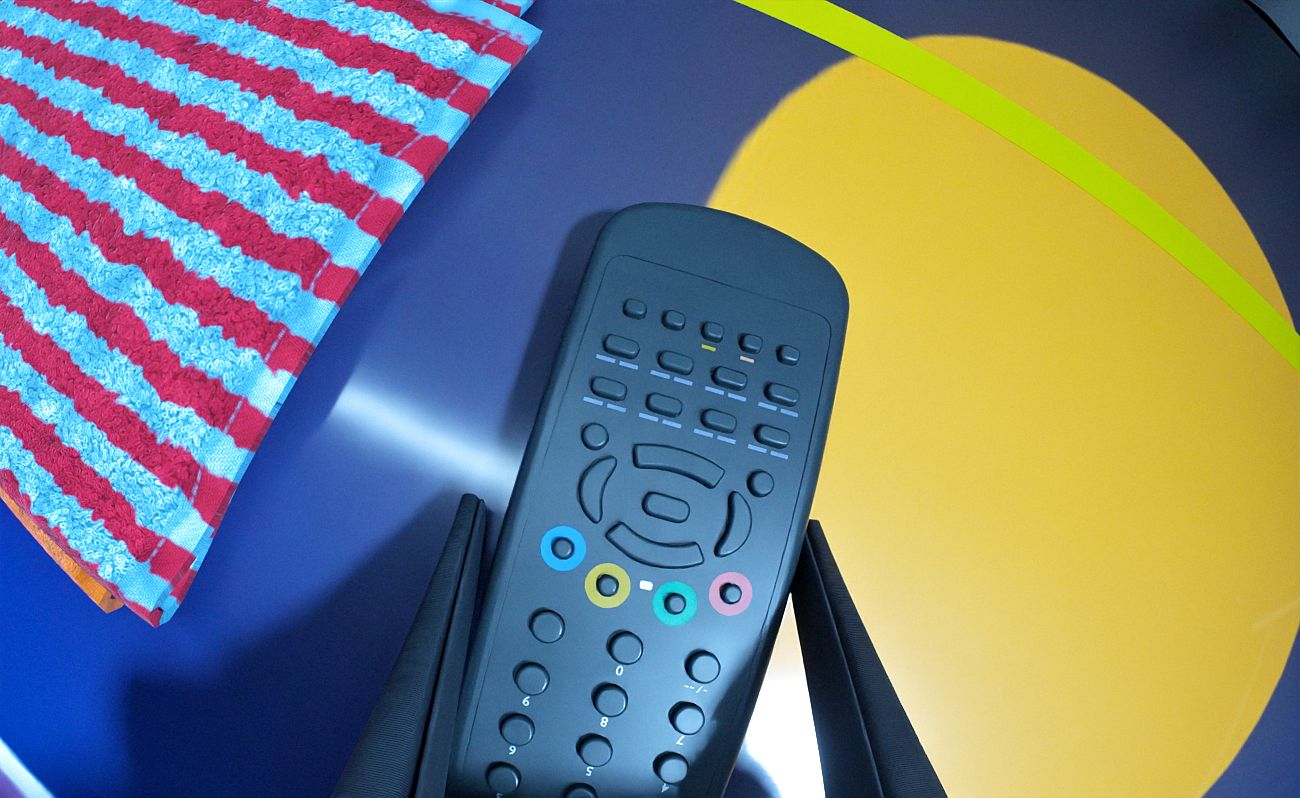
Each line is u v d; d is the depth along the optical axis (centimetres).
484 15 15.7
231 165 14.4
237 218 14.1
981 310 16.7
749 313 14.0
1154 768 14.4
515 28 15.8
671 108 17.2
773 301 14.1
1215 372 17.2
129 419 13.0
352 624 14.1
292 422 14.9
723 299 14.0
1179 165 18.9
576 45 17.5
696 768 12.2
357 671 13.8
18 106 14.4
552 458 13.2
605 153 16.8
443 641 10.5
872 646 11.1
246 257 13.9
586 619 12.6
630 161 16.8
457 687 11.1
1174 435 16.5
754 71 17.7
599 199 16.5
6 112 14.4
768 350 13.9
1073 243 17.5
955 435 16.0
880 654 14.7
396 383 15.2
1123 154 18.6
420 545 14.6
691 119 17.2
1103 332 17.0
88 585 12.3
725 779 12.2
